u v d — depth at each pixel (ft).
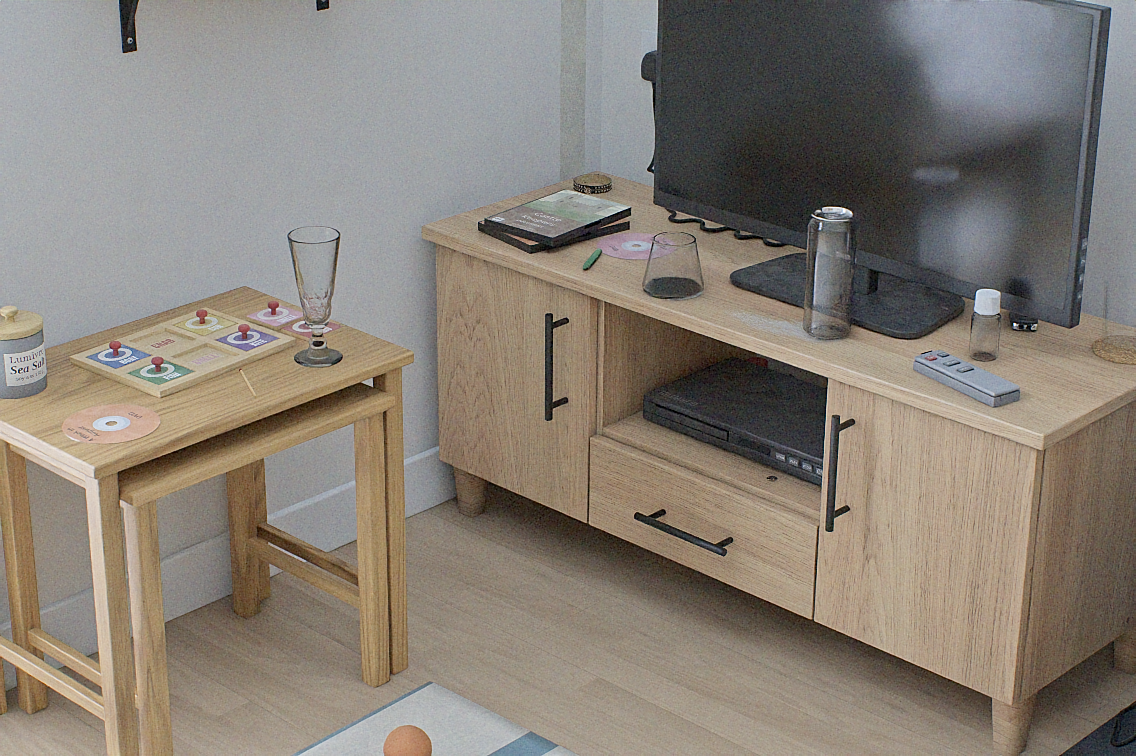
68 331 10.113
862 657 10.719
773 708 10.285
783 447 10.545
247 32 10.392
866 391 9.753
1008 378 9.649
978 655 9.730
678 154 10.971
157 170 10.230
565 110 12.136
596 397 11.043
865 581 10.065
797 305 10.396
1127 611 10.252
